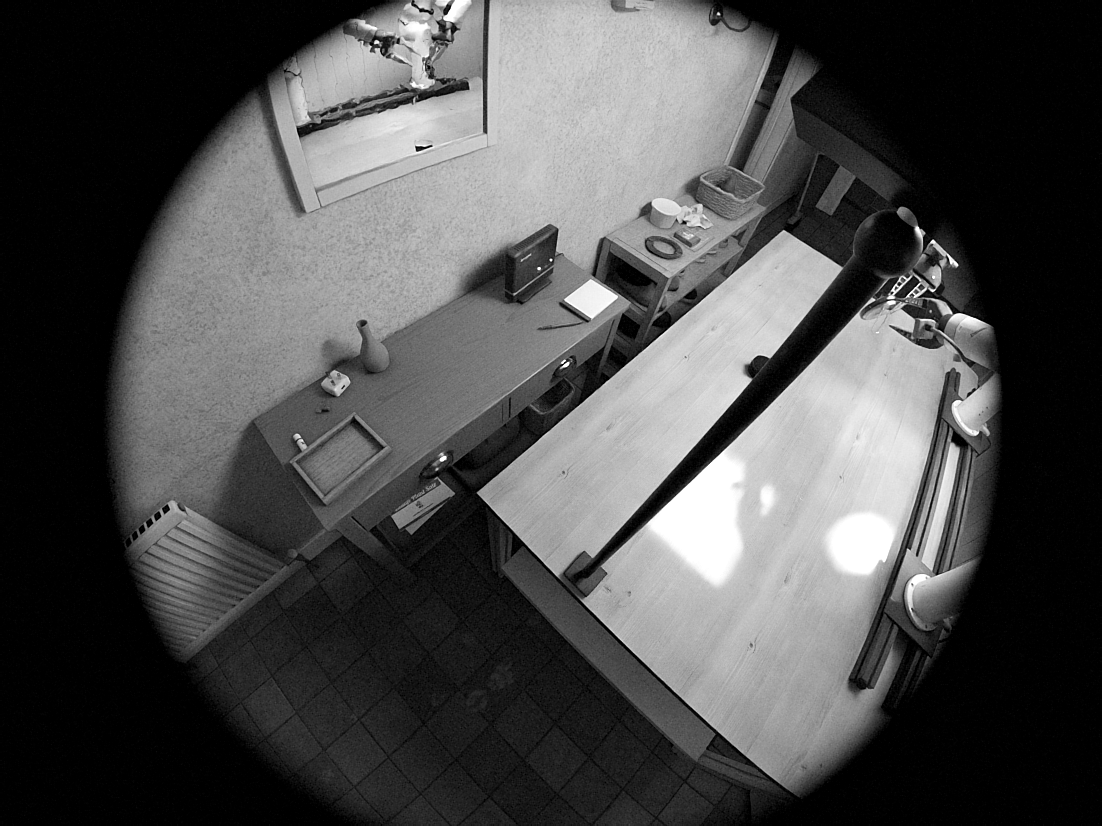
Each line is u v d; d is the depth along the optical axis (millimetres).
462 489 1463
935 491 870
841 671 673
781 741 603
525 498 793
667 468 866
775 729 614
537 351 1035
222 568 979
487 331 1052
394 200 782
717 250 1915
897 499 891
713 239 1567
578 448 867
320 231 707
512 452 1573
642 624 693
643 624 694
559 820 1090
